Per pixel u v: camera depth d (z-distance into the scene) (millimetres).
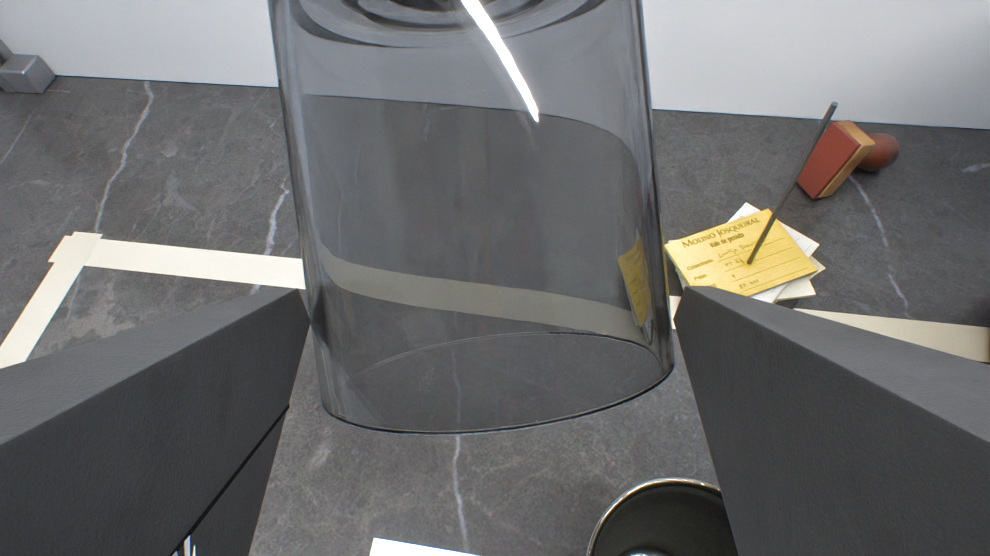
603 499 347
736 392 94
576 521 341
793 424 77
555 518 343
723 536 261
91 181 514
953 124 481
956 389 58
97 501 58
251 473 95
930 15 410
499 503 349
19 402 56
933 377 62
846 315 400
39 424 51
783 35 440
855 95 473
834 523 67
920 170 462
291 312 115
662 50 466
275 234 469
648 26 451
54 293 452
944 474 51
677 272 411
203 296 442
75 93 581
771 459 83
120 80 588
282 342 110
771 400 83
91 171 521
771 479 83
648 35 457
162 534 69
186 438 75
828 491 69
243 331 93
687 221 450
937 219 437
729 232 416
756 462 87
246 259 458
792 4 419
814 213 447
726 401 99
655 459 357
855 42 435
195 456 77
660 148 492
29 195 510
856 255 425
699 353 111
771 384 83
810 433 72
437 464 364
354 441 375
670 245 413
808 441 73
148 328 85
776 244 408
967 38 419
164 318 434
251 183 501
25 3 526
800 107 491
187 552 75
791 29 435
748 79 476
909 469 55
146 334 82
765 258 403
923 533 53
